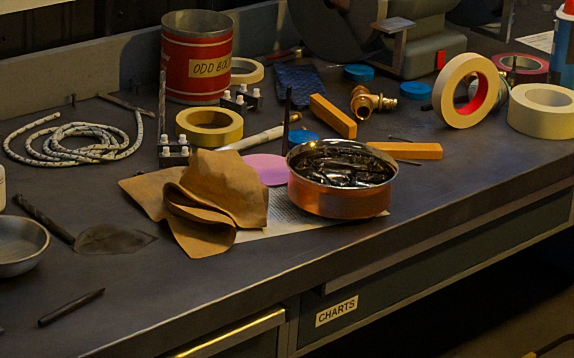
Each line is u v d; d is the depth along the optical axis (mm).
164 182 1731
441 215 1757
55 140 1866
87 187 1755
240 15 2249
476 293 2875
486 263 1952
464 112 2024
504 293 2881
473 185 1823
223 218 1620
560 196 2046
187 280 1525
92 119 1988
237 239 1630
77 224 1649
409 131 2004
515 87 2077
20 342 1380
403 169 1864
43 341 1384
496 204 1849
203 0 2212
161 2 2163
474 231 1898
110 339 1395
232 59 2242
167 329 1440
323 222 1687
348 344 2648
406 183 1818
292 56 2292
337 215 1668
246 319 1566
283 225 1673
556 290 2906
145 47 2119
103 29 2075
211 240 1621
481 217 1846
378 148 1896
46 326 1413
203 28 2141
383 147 1898
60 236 1616
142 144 1905
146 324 1427
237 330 1543
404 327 2722
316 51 2186
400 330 2710
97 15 2069
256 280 1533
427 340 2677
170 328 1443
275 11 2308
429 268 1845
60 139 1898
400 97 2145
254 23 2281
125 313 1447
